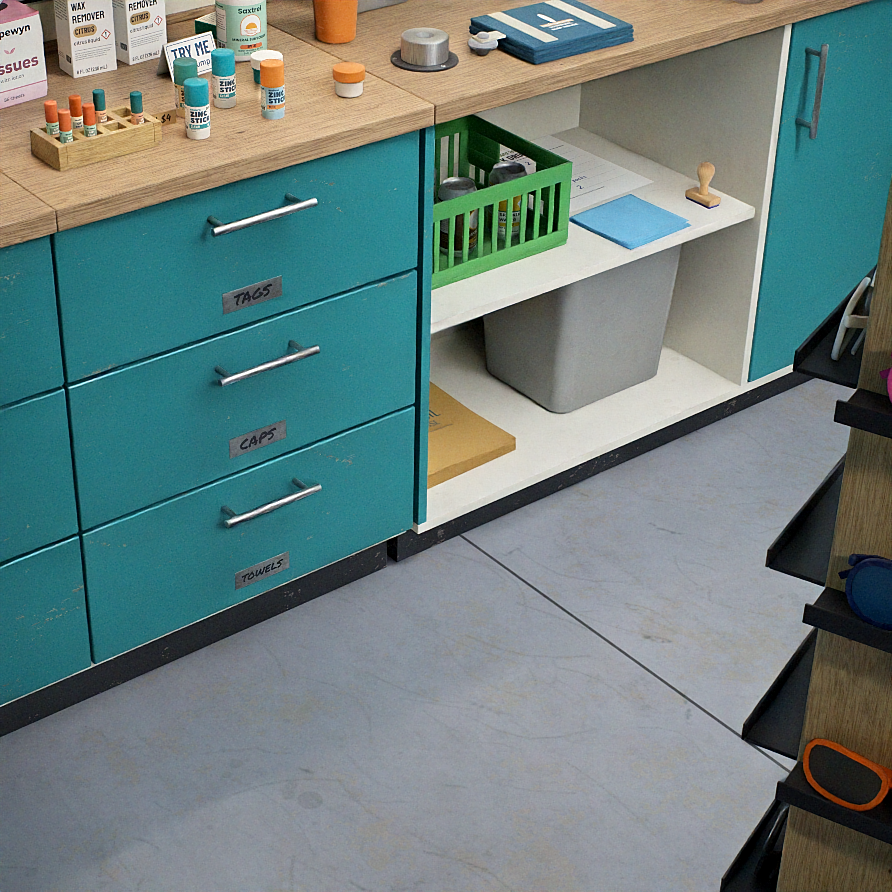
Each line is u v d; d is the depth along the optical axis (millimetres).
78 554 2630
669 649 2983
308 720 2816
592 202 3314
